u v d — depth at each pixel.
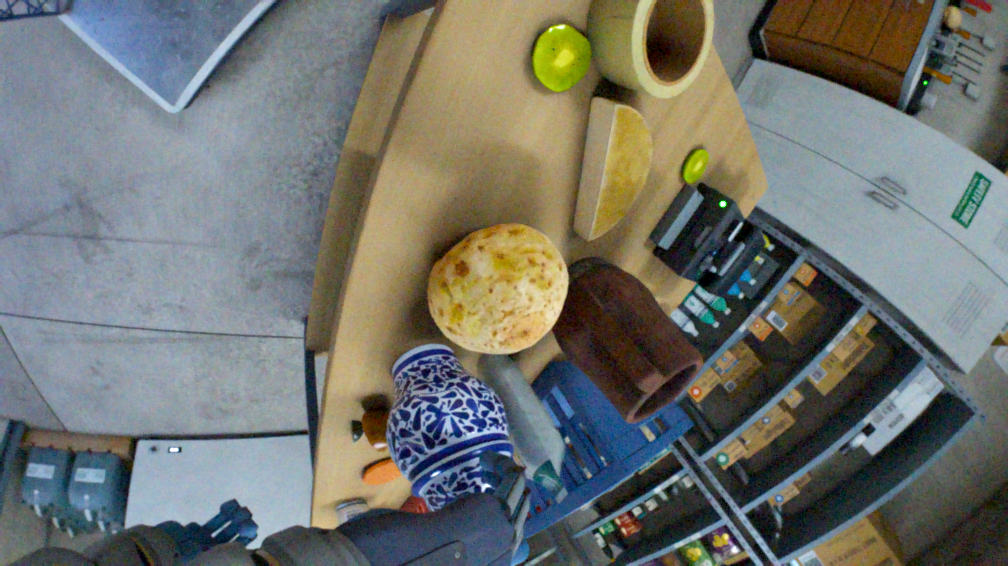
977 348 0.508
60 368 0.666
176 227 0.736
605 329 0.268
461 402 0.264
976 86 0.518
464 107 0.195
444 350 0.341
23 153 0.322
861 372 1.115
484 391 0.290
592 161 0.259
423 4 0.405
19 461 0.528
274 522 1.189
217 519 0.213
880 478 0.807
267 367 1.265
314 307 0.988
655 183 0.341
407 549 0.099
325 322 1.050
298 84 0.701
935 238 0.678
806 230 1.141
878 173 0.868
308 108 0.756
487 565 0.119
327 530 0.090
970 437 0.581
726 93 0.294
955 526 0.505
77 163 0.455
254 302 1.044
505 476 0.170
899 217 0.803
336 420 0.356
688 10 0.173
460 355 0.383
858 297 0.935
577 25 0.185
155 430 1.115
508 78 0.194
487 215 0.265
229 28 0.434
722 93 0.291
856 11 0.734
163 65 0.399
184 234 0.763
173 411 1.117
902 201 0.790
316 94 0.743
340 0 0.612
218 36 0.431
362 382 0.331
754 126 1.335
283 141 0.776
